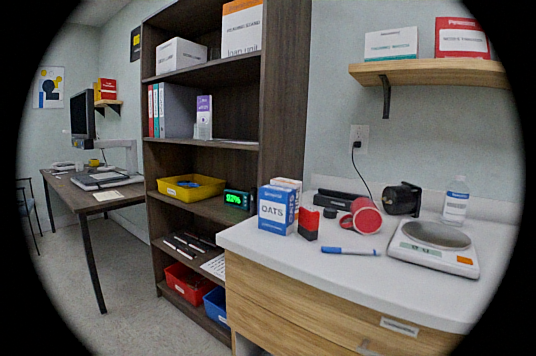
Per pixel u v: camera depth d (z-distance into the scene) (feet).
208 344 3.758
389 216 2.436
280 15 2.540
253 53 2.501
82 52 7.526
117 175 5.493
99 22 7.409
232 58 2.683
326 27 3.106
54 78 6.847
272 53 2.513
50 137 7.117
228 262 2.003
